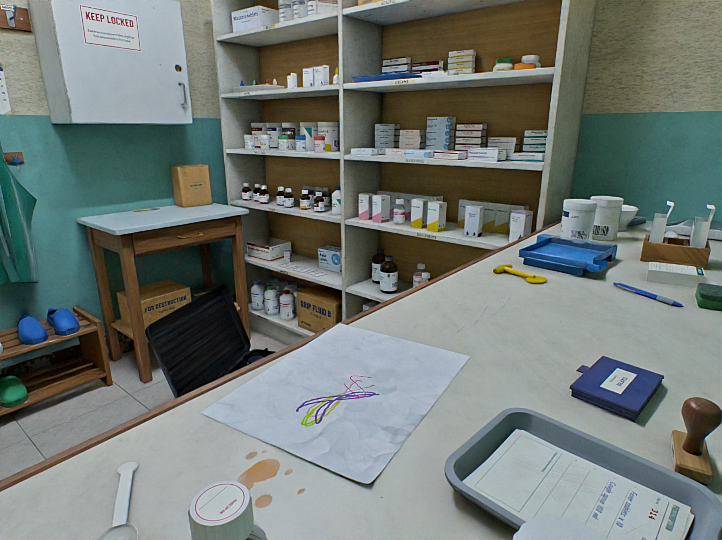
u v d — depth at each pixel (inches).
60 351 89.82
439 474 16.25
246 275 110.70
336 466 16.55
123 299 90.59
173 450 17.45
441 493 15.41
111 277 94.68
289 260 101.53
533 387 21.72
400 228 74.80
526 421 18.33
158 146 97.06
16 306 82.72
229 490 9.91
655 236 41.64
